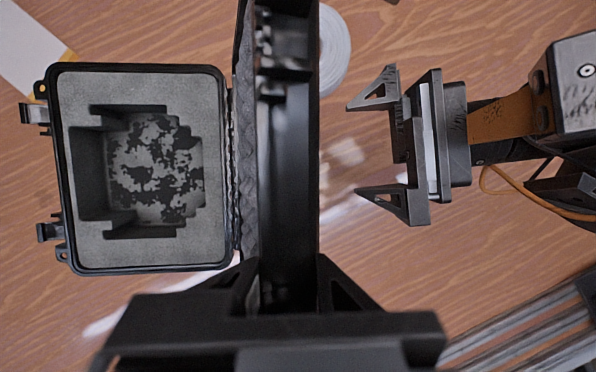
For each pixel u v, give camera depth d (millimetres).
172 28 493
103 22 493
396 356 61
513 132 160
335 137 490
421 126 198
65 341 482
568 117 109
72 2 494
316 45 110
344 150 490
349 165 489
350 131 490
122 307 483
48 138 489
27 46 479
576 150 170
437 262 486
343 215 487
